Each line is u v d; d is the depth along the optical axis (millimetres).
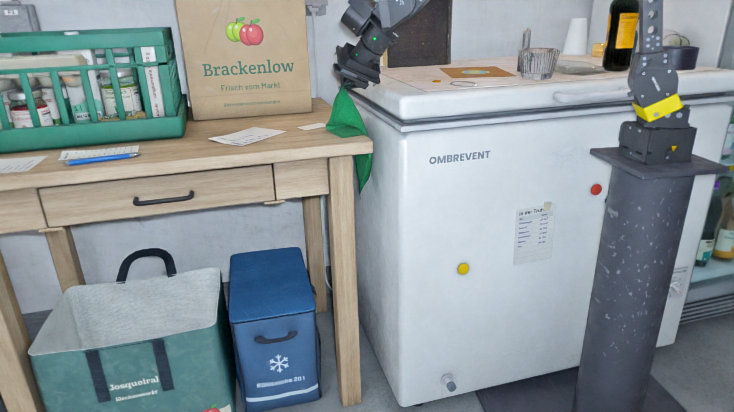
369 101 1286
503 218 1191
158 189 1048
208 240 1731
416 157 1071
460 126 1078
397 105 1034
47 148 1089
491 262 1228
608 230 1053
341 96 1158
